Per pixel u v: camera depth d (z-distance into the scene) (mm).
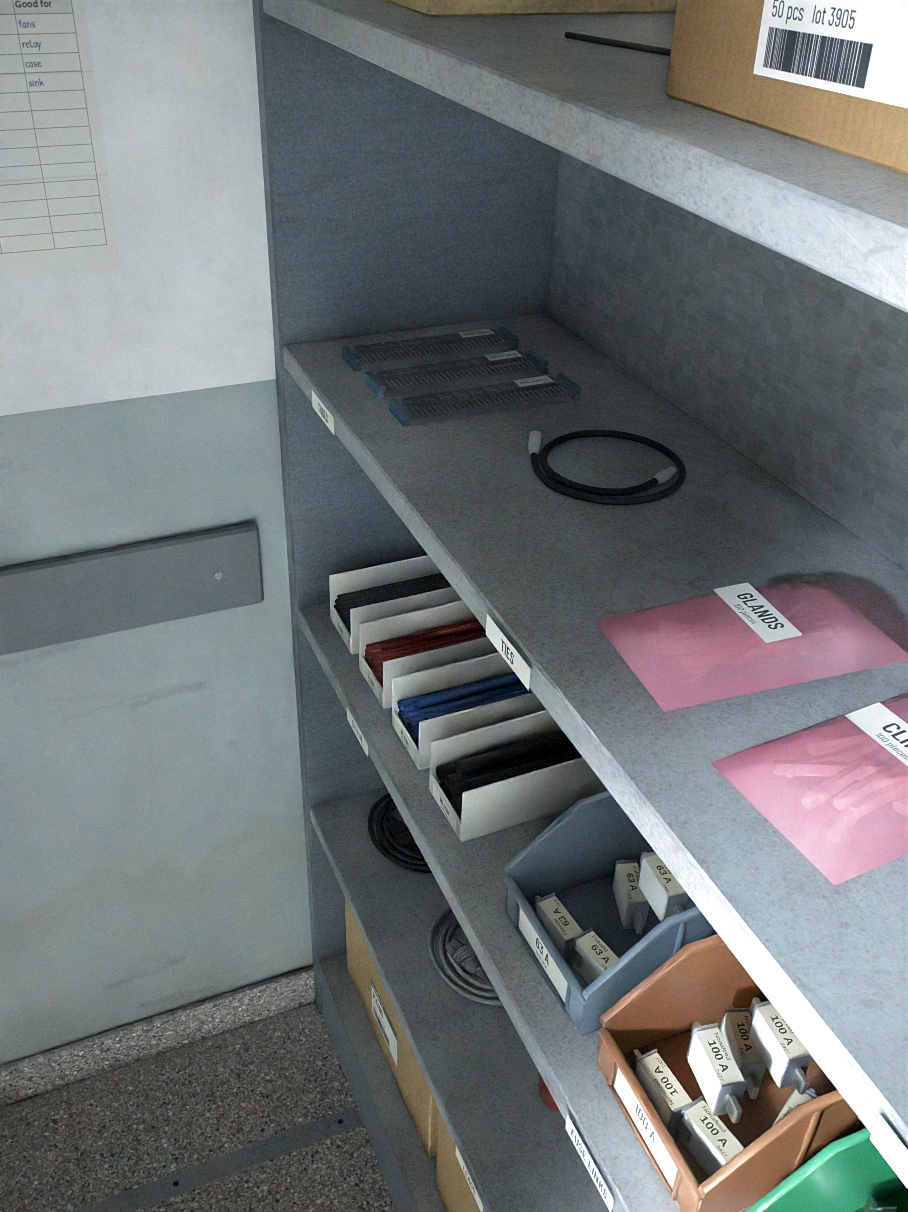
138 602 1418
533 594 866
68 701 1479
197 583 1438
